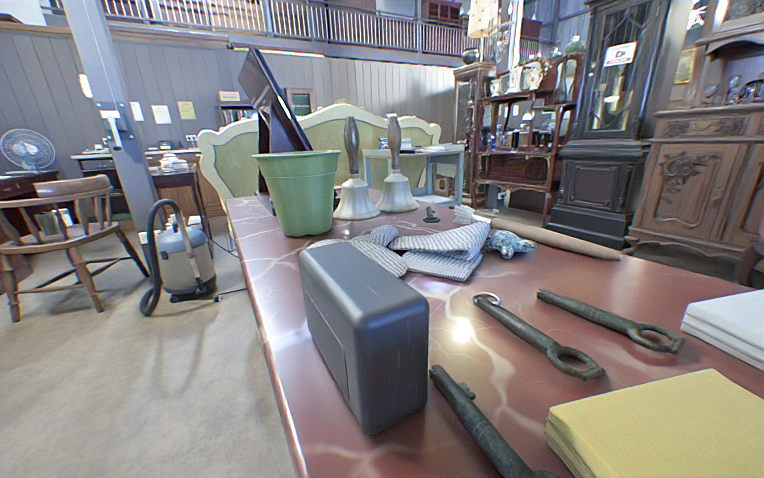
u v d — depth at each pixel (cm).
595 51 221.0
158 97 383.1
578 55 250.2
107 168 336.0
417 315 11.8
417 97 567.2
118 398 114.4
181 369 127.8
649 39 194.0
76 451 94.9
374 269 14.7
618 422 10.8
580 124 239.3
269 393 113.2
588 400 11.8
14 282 166.6
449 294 23.9
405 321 11.6
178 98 393.2
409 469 11.5
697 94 361.0
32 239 166.5
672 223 187.8
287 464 87.9
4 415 109.4
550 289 23.9
